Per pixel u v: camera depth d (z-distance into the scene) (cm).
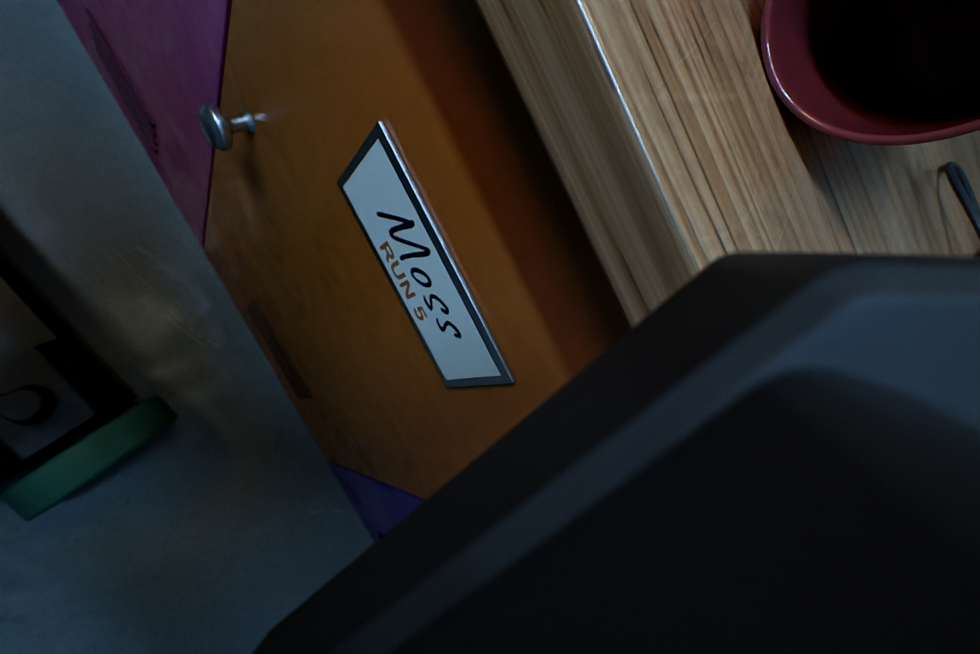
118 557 70.8
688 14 12.6
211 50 34.0
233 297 73.6
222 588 77.2
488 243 20.6
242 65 31.2
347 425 56.1
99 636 68.1
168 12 36.9
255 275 55.8
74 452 55.4
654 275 11.6
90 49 67.4
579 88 10.8
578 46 10.4
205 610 75.5
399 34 18.7
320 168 29.6
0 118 72.0
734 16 14.3
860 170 18.6
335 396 53.9
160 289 79.7
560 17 10.4
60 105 76.5
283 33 25.4
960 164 30.6
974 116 14.0
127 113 68.9
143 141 69.6
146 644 70.8
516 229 18.9
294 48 25.2
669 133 11.0
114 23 50.8
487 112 17.2
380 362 37.7
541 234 18.0
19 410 49.9
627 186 11.0
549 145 12.2
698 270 10.8
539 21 10.8
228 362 83.5
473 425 30.2
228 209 51.1
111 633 68.9
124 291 76.9
